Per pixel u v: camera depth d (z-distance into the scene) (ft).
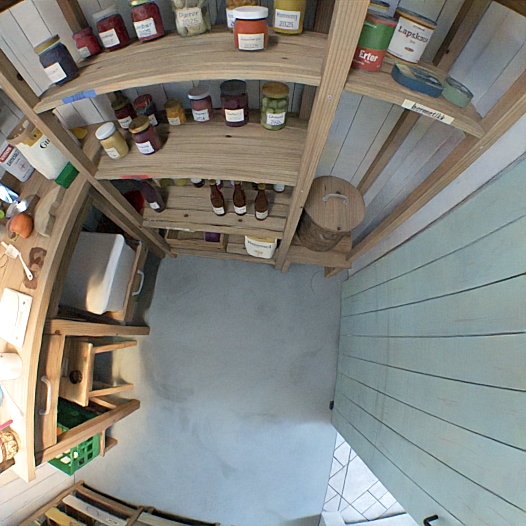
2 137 1.674
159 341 4.106
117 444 3.333
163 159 1.950
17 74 0.724
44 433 1.404
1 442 0.873
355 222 2.727
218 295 4.424
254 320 4.275
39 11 0.747
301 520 2.862
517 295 0.856
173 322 4.236
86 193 2.034
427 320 1.763
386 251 3.034
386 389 2.192
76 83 1.020
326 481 3.185
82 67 1.155
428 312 1.768
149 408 3.656
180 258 4.668
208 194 3.268
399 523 2.405
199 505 2.974
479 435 0.849
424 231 1.949
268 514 2.933
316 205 2.797
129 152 2.031
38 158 1.603
